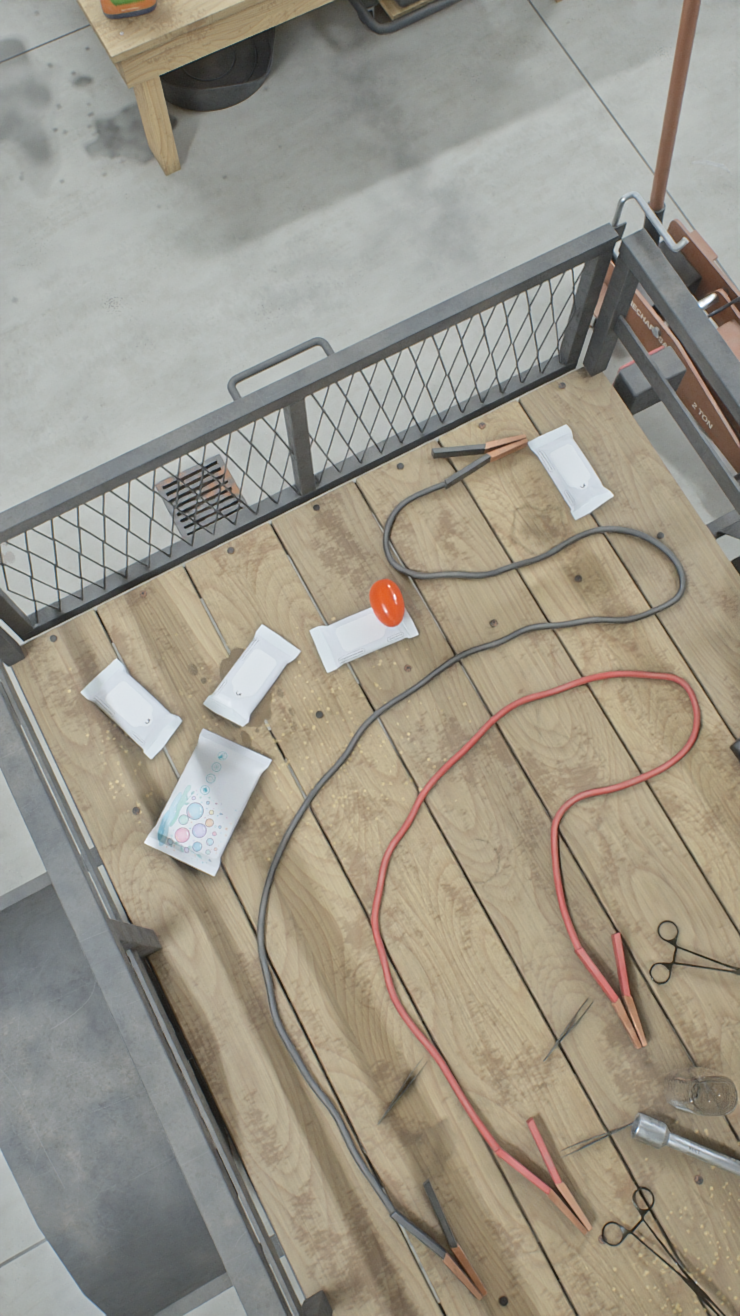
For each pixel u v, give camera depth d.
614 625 1.743
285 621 1.744
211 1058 1.565
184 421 2.354
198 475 2.320
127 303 2.433
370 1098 1.550
